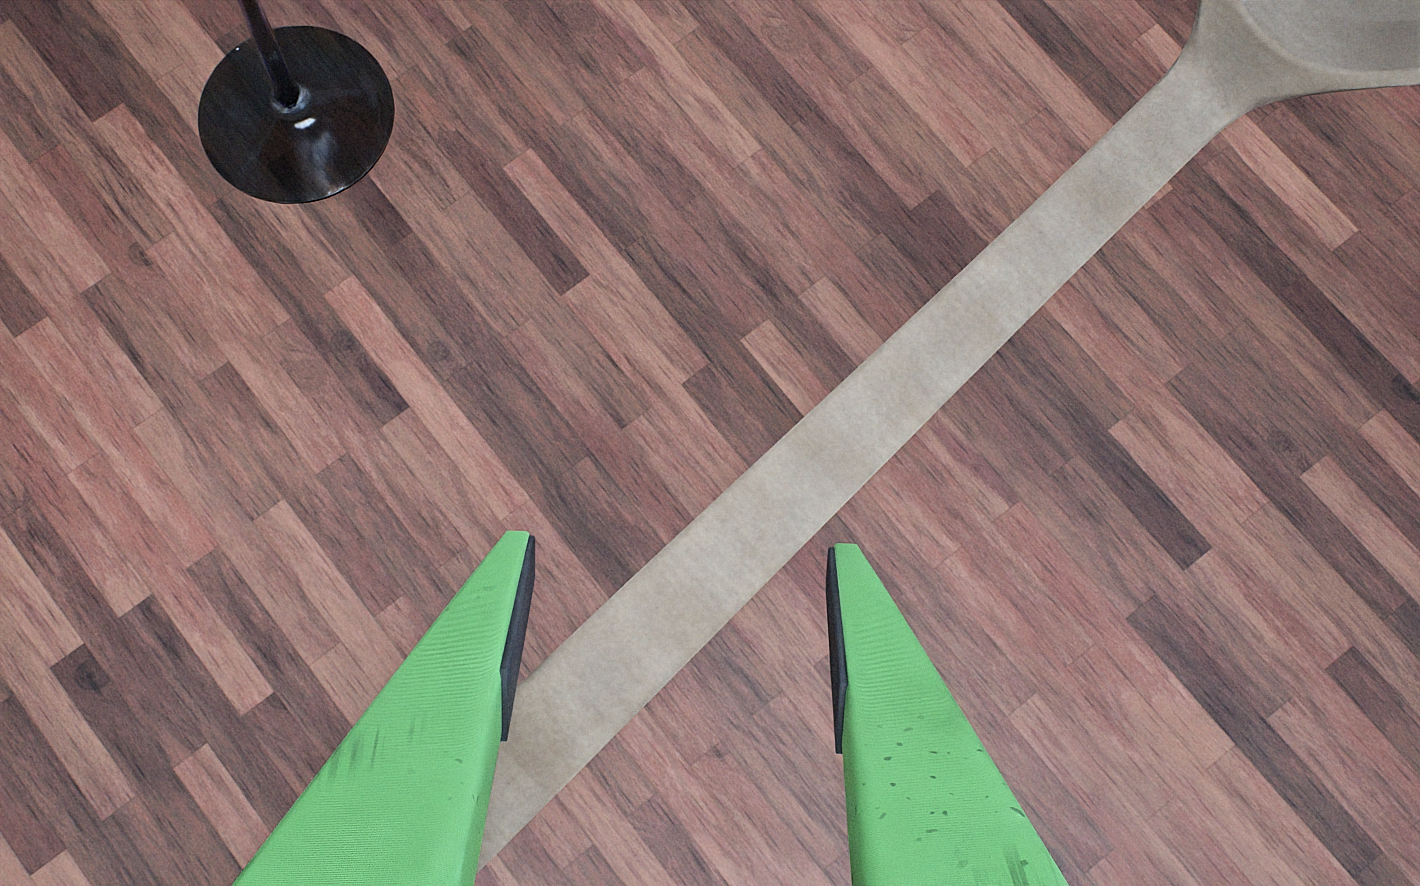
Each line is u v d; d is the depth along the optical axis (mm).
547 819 692
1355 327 747
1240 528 723
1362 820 691
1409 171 767
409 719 304
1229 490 728
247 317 751
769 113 776
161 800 695
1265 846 688
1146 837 689
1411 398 739
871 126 775
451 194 766
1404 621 713
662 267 756
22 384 743
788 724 702
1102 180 387
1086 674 707
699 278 755
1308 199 764
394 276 756
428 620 714
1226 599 715
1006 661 708
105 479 731
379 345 747
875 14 790
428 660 320
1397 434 734
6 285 755
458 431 736
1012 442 734
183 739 701
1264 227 760
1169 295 752
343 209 764
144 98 779
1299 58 370
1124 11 789
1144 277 754
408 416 738
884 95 779
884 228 761
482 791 299
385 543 723
